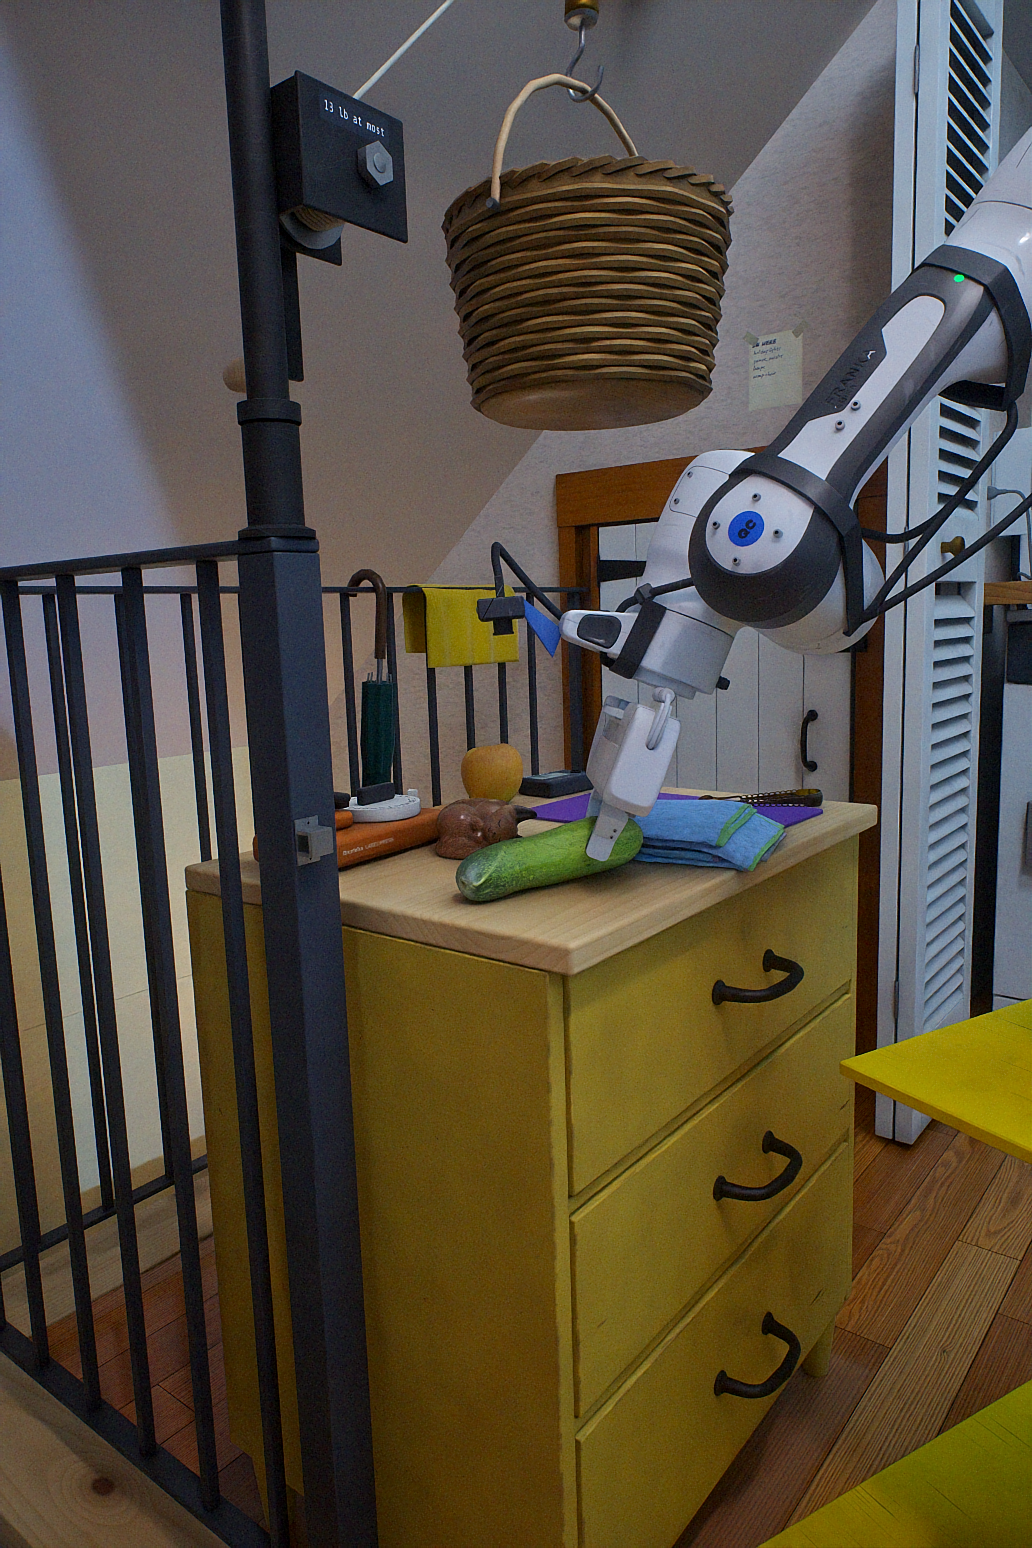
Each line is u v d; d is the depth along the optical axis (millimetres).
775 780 2001
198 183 1328
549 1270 709
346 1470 787
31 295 1330
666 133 1707
